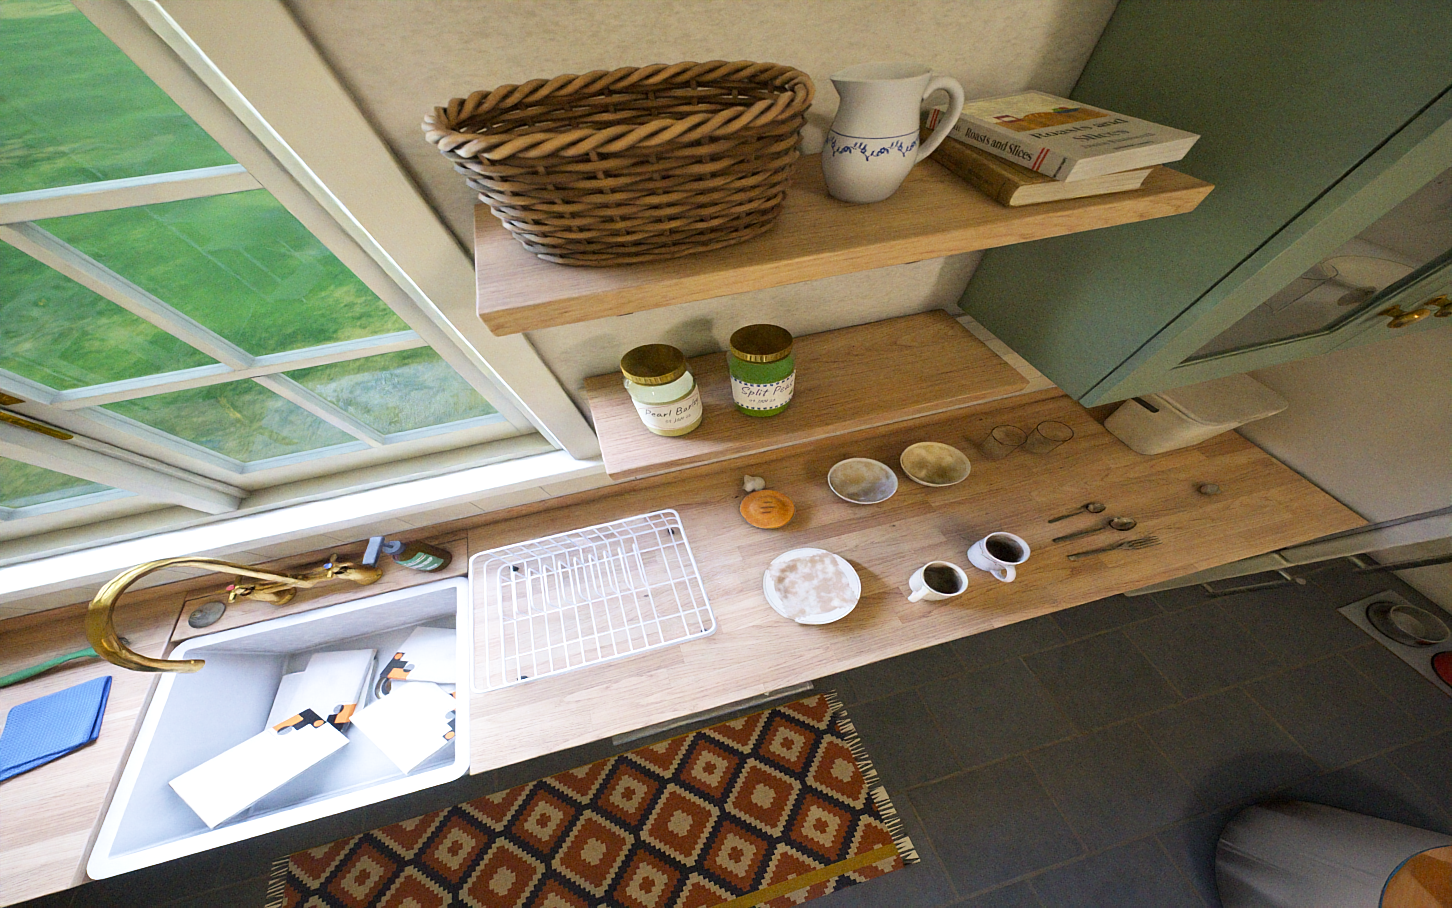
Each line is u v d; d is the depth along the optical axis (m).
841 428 0.648
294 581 0.929
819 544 1.010
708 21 0.370
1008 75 0.467
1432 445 0.866
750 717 1.531
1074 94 0.494
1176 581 1.468
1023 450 1.143
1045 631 1.658
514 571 1.004
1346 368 0.935
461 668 0.894
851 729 1.498
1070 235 0.556
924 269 0.693
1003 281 0.677
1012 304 0.677
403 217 0.434
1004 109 0.424
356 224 0.441
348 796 0.773
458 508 0.998
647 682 0.851
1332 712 1.460
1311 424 1.018
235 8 0.296
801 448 1.142
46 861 0.730
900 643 0.871
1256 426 1.115
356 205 0.415
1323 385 0.976
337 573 0.954
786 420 0.642
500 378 0.664
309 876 1.333
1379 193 0.347
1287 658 1.563
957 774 1.409
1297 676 1.528
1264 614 1.656
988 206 0.389
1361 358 0.910
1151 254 0.482
